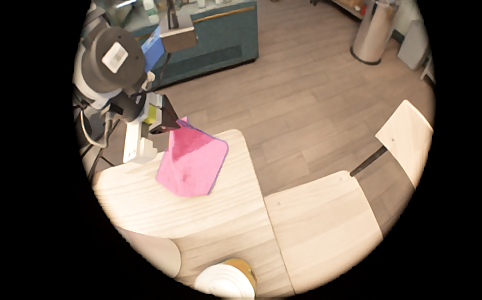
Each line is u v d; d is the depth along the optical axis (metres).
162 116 0.259
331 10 2.470
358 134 1.160
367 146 1.096
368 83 1.469
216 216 0.286
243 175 0.332
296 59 1.740
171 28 0.186
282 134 1.204
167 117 0.270
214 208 0.295
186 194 0.300
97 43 0.124
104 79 0.130
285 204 0.530
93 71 0.129
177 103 1.450
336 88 1.453
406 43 1.538
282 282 0.217
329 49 1.824
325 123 1.239
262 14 2.465
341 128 1.202
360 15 2.007
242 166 0.343
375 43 1.481
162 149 1.176
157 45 0.187
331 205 0.515
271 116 1.308
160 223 0.278
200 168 0.342
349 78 1.523
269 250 0.249
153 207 0.296
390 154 1.039
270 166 1.065
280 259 0.239
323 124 1.235
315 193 0.544
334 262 0.409
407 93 1.363
